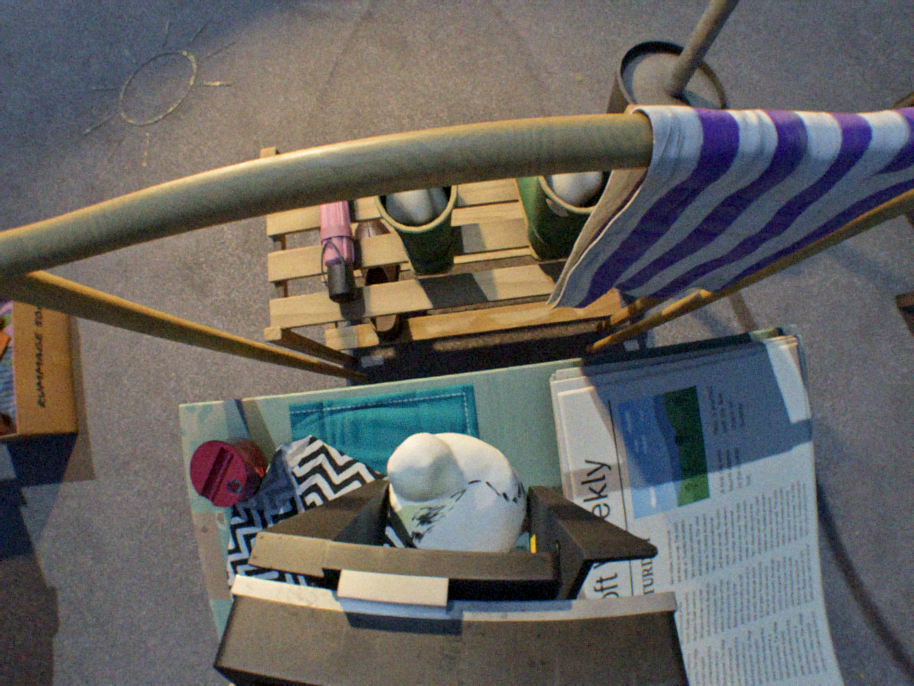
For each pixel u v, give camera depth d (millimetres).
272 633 85
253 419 462
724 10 717
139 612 1148
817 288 1215
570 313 1090
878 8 1348
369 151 163
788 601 389
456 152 162
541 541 159
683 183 179
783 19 1354
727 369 427
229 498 402
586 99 1316
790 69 1323
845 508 1118
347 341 1099
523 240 776
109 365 1257
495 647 85
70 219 165
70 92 1414
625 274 325
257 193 165
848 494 1123
